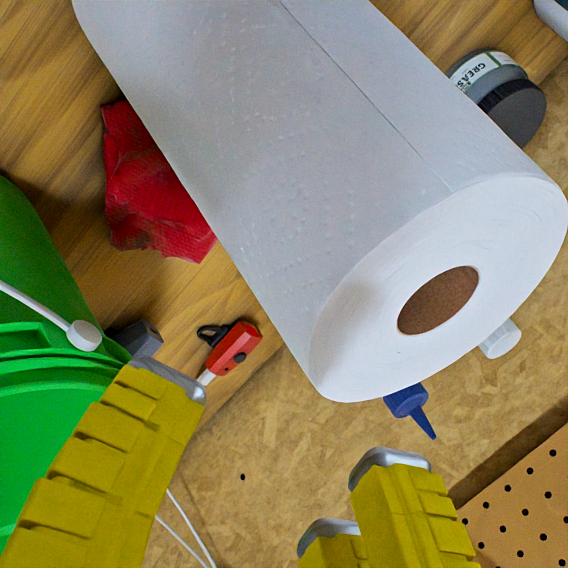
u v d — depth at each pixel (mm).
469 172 252
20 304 378
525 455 648
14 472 480
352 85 277
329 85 278
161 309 659
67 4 410
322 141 269
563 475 605
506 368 669
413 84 282
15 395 509
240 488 831
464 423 685
